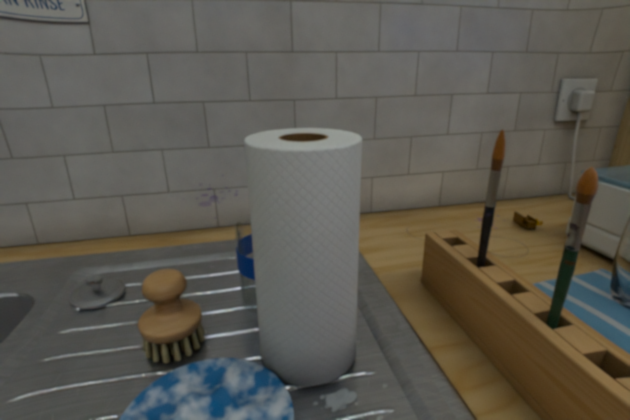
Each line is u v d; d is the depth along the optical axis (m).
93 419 0.316
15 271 0.542
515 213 0.691
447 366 0.368
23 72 0.543
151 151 0.619
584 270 0.532
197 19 0.569
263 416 0.305
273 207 0.291
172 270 0.386
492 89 0.714
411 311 0.450
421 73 0.673
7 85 0.544
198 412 0.311
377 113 0.681
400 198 0.752
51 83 0.555
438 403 0.325
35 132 0.572
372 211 0.749
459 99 0.707
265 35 0.597
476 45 0.678
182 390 0.329
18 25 0.524
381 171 0.723
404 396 0.340
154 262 0.569
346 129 0.678
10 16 0.518
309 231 0.292
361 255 0.574
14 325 0.501
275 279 0.315
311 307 0.317
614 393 0.247
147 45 0.566
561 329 0.304
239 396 0.328
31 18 0.522
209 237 0.651
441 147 0.733
